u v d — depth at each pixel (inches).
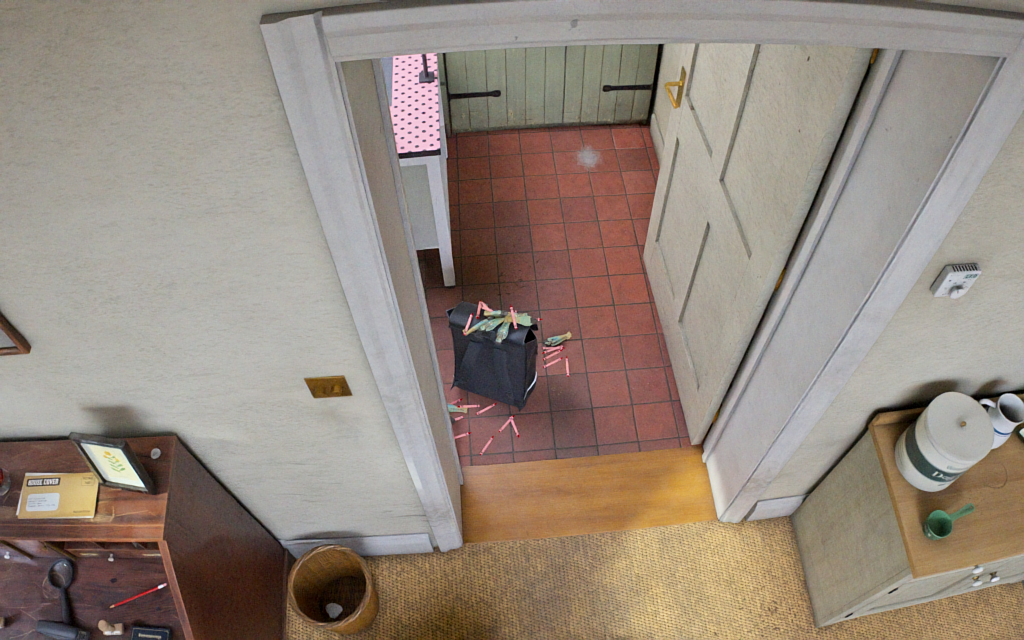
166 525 58.93
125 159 36.73
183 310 48.87
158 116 34.69
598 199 135.09
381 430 67.21
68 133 34.49
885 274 52.81
